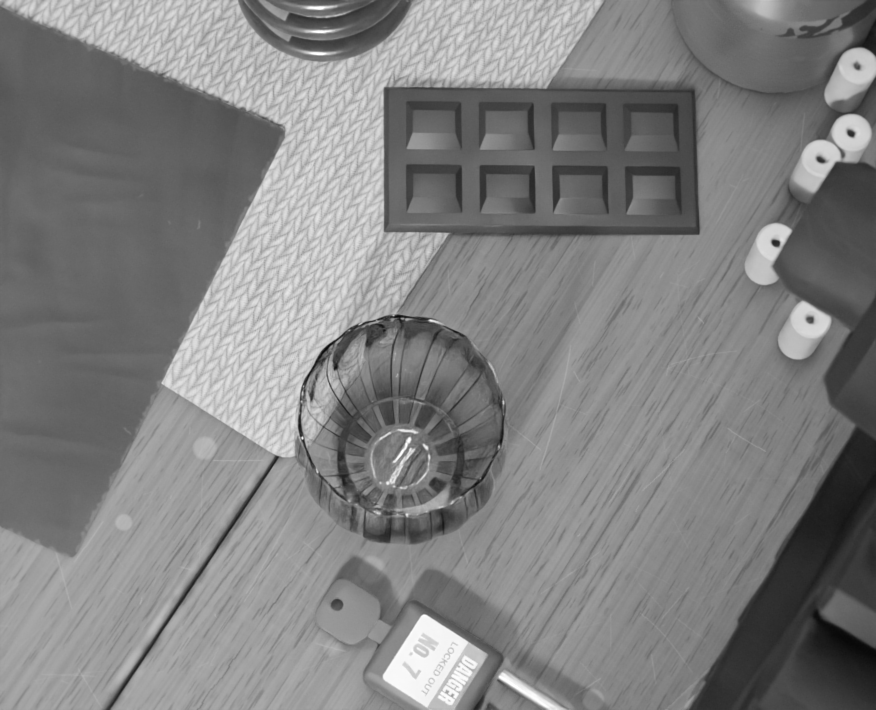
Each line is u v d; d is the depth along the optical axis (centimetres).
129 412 95.7
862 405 34.9
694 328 97.1
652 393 96.3
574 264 97.7
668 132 98.3
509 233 98.0
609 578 94.4
